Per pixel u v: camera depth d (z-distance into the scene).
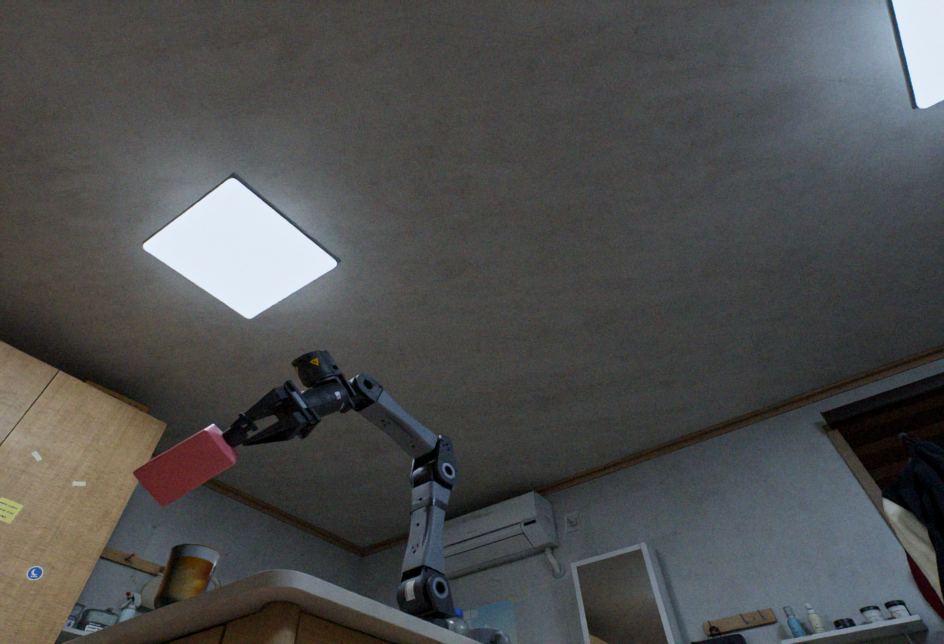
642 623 2.501
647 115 1.840
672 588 2.642
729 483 2.815
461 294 2.357
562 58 1.712
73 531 2.079
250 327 2.466
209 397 2.790
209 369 2.649
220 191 1.929
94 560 2.084
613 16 1.633
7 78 1.726
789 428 2.823
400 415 1.174
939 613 1.633
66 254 2.181
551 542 3.093
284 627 0.630
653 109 1.826
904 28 1.610
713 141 1.906
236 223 2.016
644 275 2.304
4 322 2.421
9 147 1.878
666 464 3.087
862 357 2.674
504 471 3.301
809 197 2.063
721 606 2.474
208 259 2.123
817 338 2.578
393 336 2.520
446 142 1.894
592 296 2.378
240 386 2.736
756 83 1.773
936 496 1.454
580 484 3.323
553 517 3.258
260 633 0.625
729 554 2.596
